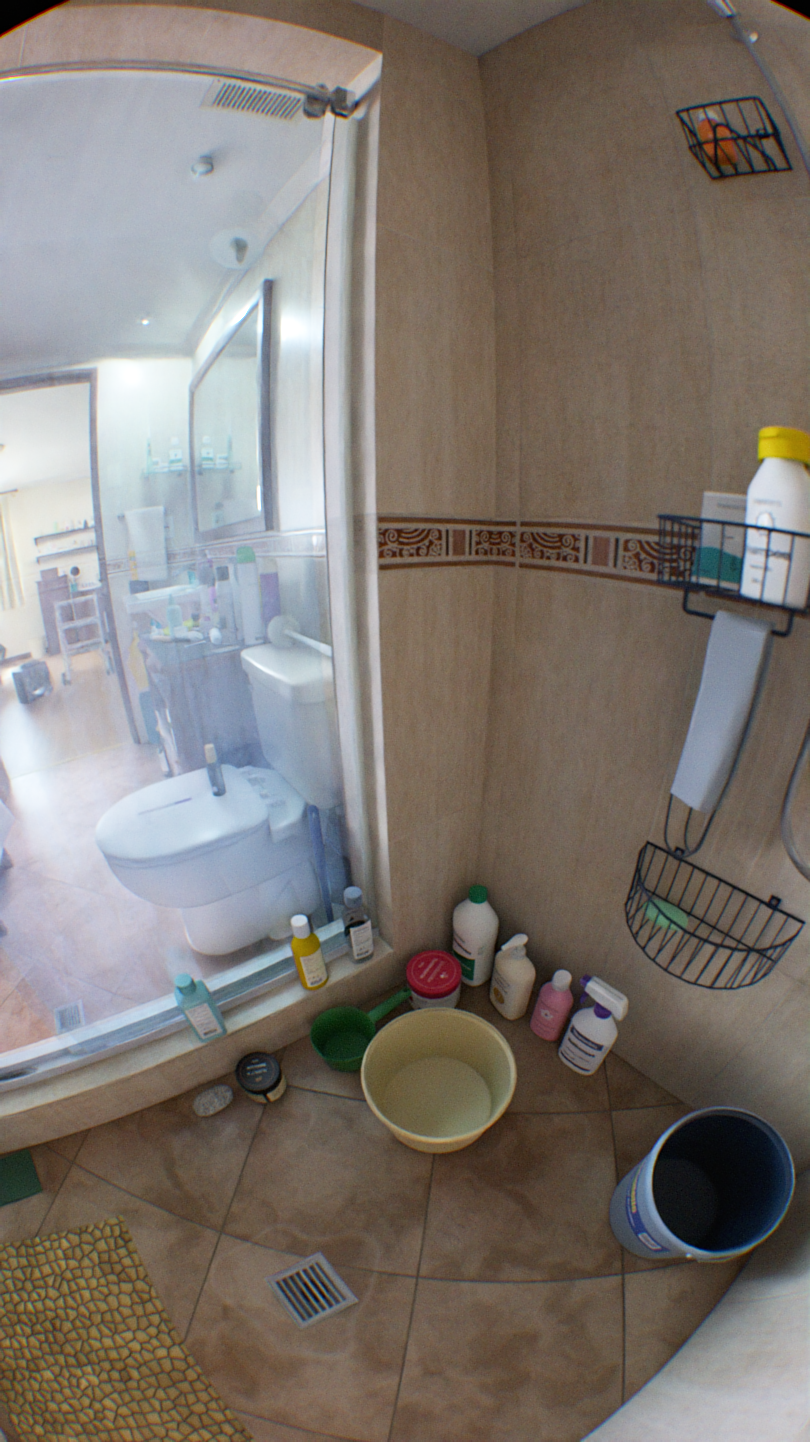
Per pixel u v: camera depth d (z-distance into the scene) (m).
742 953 0.522
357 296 0.451
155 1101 0.639
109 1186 0.457
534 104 0.250
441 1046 0.781
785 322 0.261
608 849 0.690
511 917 0.939
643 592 0.535
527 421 0.578
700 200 0.233
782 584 0.316
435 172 0.359
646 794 0.611
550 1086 0.723
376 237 0.384
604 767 0.661
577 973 0.813
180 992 0.635
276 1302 0.336
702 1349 0.167
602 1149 0.586
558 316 0.464
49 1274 0.245
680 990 0.621
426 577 0.650
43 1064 0.550
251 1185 0.530
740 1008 0.531
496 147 0.350
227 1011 0.750
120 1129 0.570
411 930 0.927
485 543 0.696
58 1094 0.509
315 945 0.774
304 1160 0.590
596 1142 0.601
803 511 0.280
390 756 0.726
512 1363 0.242
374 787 0.770
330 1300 0.353
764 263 0.235
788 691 0.418
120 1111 0.591
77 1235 0.341
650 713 0.576
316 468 1.015
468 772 0.860
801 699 0.407
